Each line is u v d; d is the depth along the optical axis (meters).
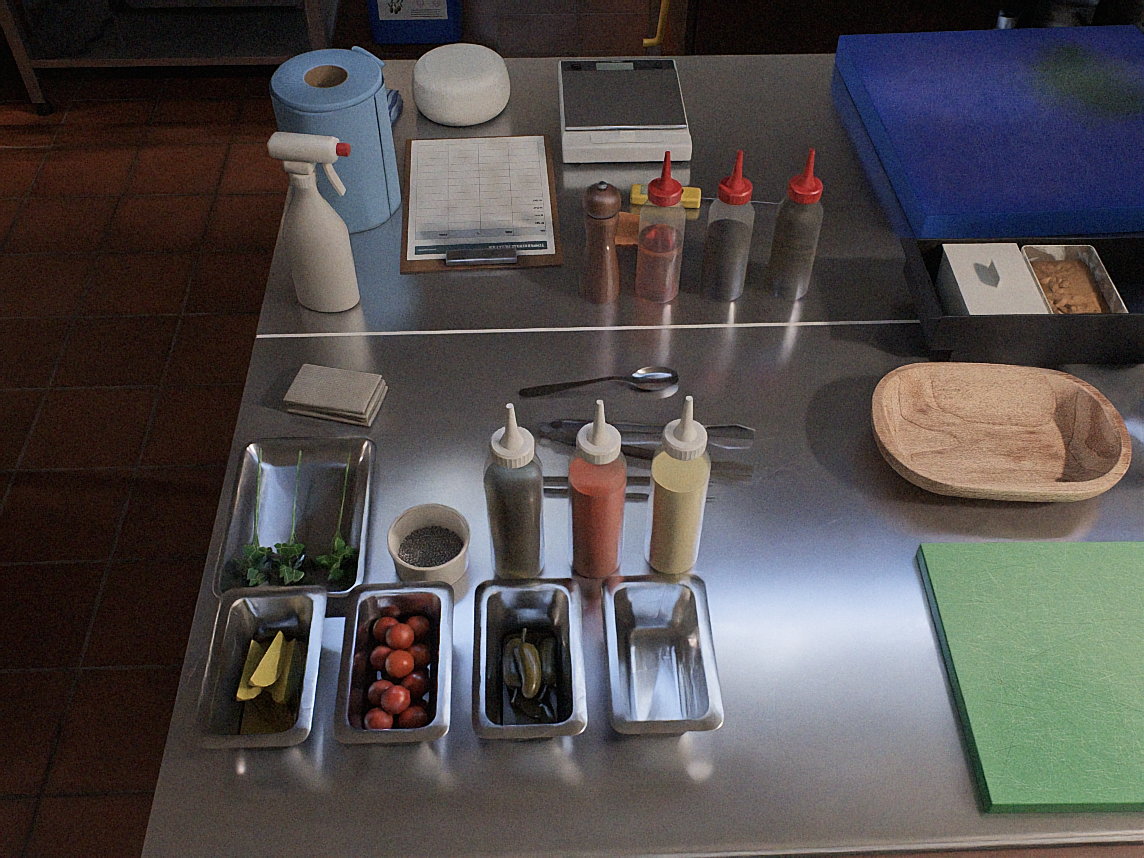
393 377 1.426
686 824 1.037
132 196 3.051
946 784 1.065
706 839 1.027
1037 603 1.179
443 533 1.245
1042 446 1.338
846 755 1.084
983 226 1.605
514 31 3.668
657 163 1.746
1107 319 1.393
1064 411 1.361
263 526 1.264
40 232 2.942
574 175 1.723
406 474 1.318
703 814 1.043
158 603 2.171
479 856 1.016
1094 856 1.054
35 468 2.399
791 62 1.953
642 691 1.128
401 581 1.216
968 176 1.644
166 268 2.848
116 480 2.378
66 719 2.005
